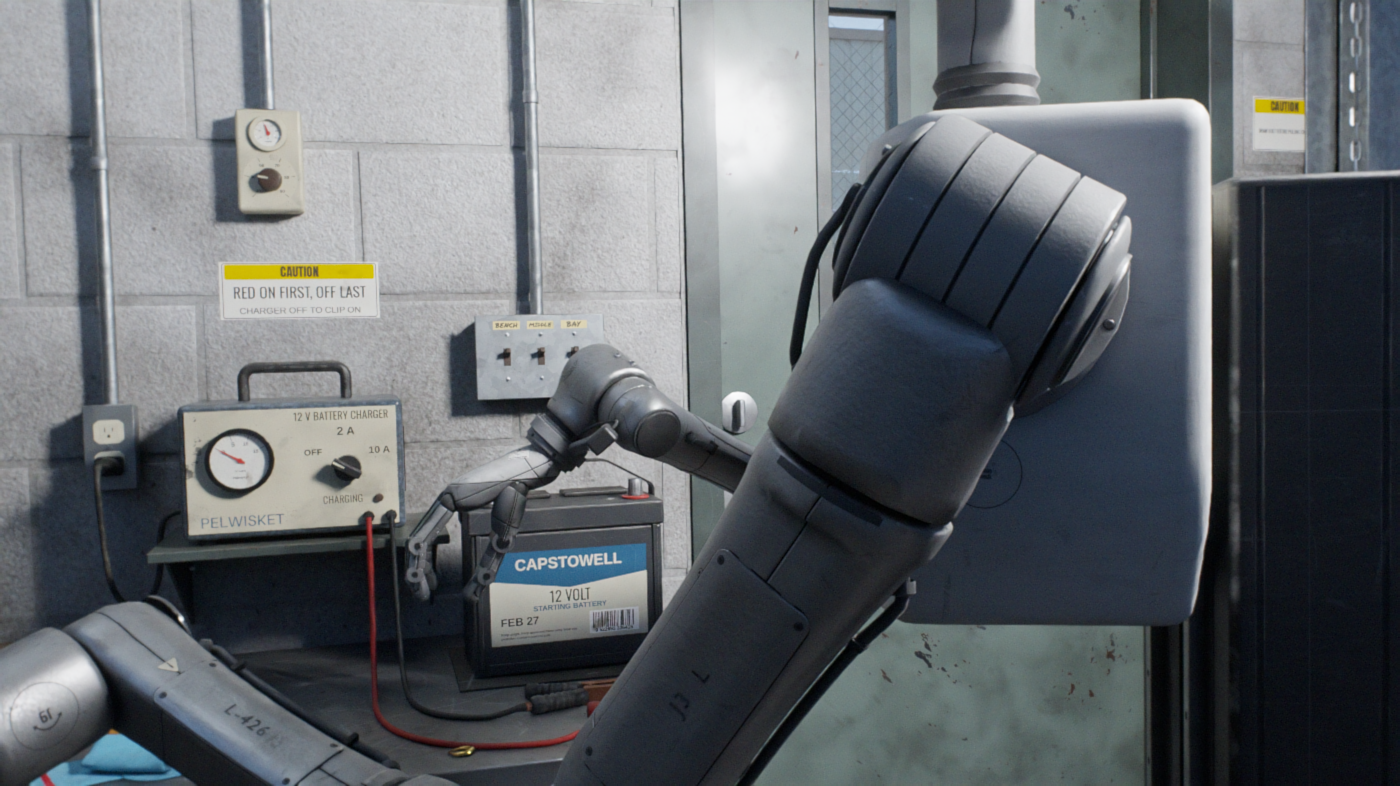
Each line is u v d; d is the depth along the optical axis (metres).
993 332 0.469
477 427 1.630
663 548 1.714
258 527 1.364
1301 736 0.641
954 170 0.473
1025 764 2.069
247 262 1.536
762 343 1.903
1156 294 0.587
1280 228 0.630
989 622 0.642
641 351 1.690
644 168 1.681
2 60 1.451
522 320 1.591
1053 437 0.597
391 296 1.594
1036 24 2.018
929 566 0.625
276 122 1.500
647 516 1.431
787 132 1.901
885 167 0.488
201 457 1.344
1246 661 0.643
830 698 1.961
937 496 0.484
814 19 1.902
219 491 1.351
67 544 1.493
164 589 1.526
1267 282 0.632
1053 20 2.027
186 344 1.522
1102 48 2.056
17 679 0.657
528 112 1.602
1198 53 1.953
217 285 1.530
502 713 1.237
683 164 1.696
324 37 1.554
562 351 1.608
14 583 1.478
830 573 0.508
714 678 0.533
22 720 0.648
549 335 1.602
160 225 1.508
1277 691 0.642
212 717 0.674
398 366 1.597
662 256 1.694
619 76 1.665
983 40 0.716
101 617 0.718
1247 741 0.645
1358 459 0.631
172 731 0.678
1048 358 0.471
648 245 1.690
